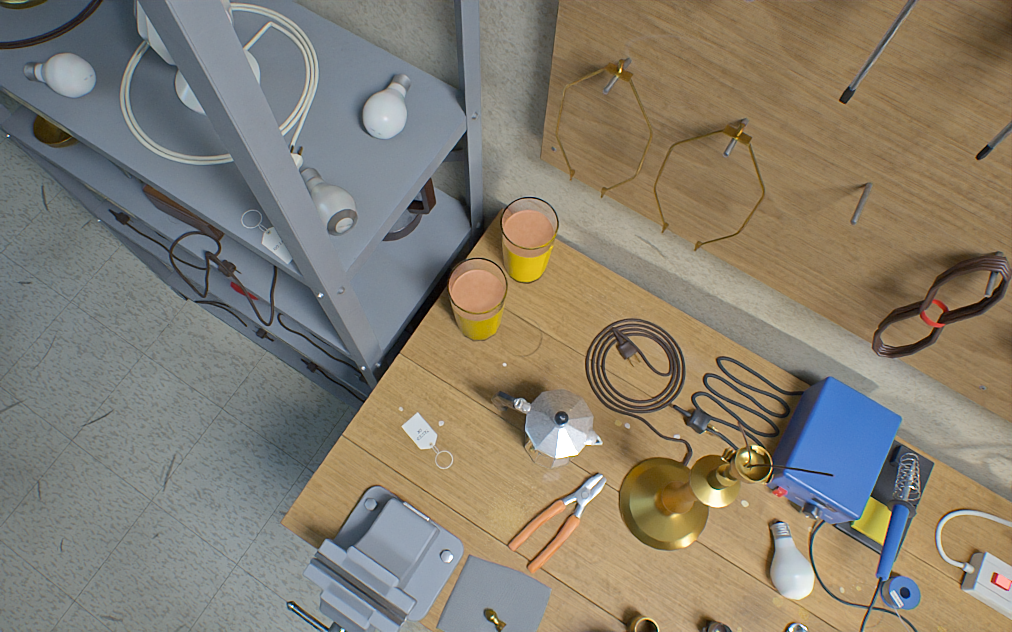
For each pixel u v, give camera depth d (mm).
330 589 870
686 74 689
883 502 1025
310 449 1951
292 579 1831
